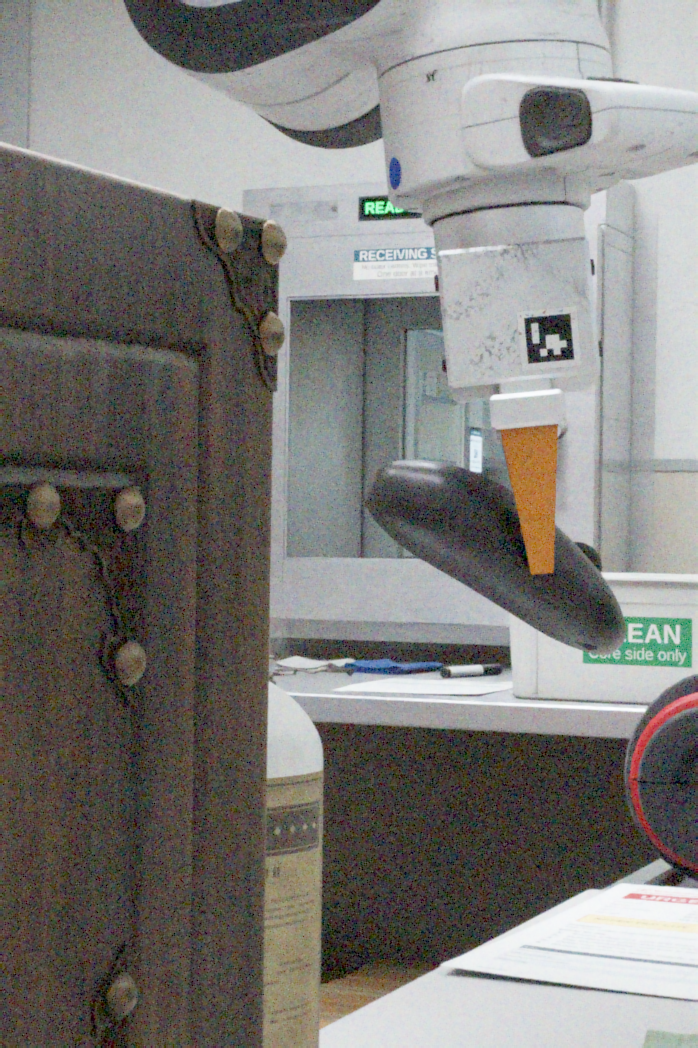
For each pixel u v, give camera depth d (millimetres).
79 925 411
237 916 466
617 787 3573
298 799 602
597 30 772
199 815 452
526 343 750
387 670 3336
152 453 432
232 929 464
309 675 3286
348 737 3766
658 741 1423
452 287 753
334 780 3776
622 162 745
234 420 463
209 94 3889
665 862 1471
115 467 422
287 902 599
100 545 414
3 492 385
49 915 401
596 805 3587
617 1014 884
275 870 595
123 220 422
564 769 3609
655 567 3551
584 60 762
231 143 3871
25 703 394
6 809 389
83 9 3995
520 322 751
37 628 397
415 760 3716
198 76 801
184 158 3908
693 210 3533
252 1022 473
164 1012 439
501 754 3654
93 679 414
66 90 4008
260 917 476
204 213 448
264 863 477
